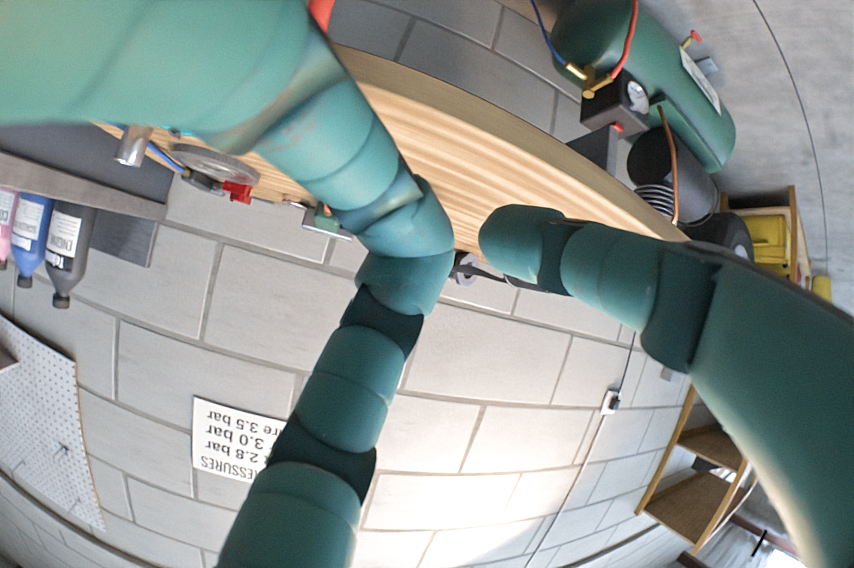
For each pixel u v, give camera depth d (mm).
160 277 500
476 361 711
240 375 561
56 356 386
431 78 128
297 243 583
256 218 555
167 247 502
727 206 1137
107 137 260
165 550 483
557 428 811
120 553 414
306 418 50
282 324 583
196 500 528
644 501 1043
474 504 749
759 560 1115
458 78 655
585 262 56
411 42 616
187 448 524
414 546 706
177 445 516
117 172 311
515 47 696
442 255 73
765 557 1086
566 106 753
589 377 832
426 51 628
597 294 55
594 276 54
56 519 317
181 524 509
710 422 1265
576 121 765
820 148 406
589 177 158
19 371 329
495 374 729
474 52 663
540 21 454
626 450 949
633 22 342
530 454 790
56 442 368
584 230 60
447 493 720
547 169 153
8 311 330
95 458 434
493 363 725
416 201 64
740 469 666
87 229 329
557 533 886
